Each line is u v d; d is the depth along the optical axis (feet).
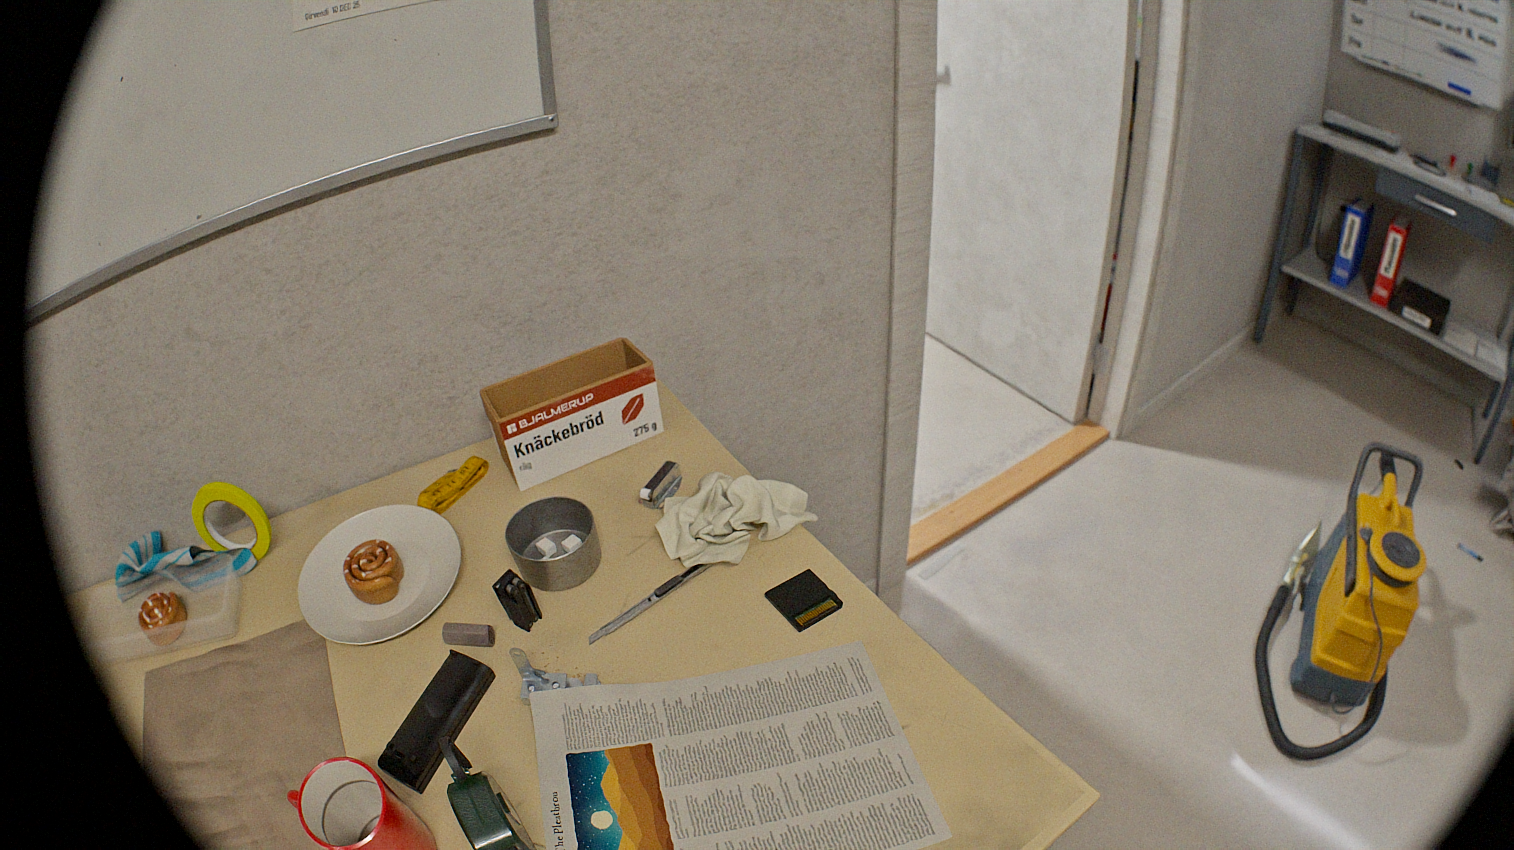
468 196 2.417
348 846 0.979
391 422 2.545
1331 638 3.534
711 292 3.259
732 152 3.024
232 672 1.567
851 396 4.097
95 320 1.540
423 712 1.568
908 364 4.219
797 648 1.957
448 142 2.240
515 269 2.652
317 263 2.131
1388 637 3.230
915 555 5.397
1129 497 5.935
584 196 2.708
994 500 5.911
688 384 3.390
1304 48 6.562
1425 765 2.922
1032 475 6.171
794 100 3.093
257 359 2.083
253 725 1.424
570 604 2.076
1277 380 7.482
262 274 1.997
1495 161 5.566
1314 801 3.051
